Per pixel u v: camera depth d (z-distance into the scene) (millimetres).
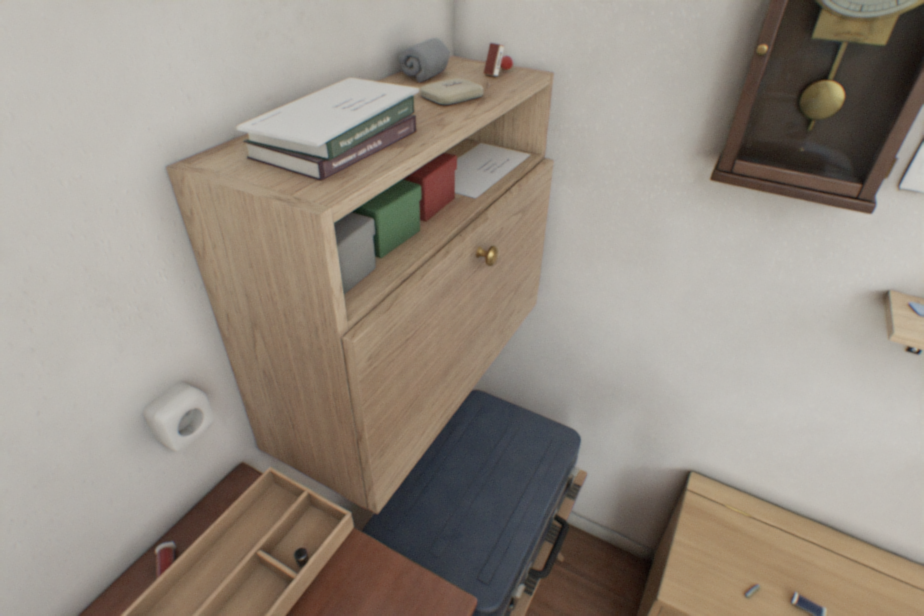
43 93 512
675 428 1345
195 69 636
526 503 1188
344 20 820
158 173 636
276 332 712
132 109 587
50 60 509
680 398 1290
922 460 1078
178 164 643
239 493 871
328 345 667
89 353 630
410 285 731
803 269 999
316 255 586
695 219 1049
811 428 1161
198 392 743
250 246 638
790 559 1198
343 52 839
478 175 983
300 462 893
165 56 601
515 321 1184
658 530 1574
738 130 842
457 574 1065
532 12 997
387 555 794
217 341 796
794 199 945
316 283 612
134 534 771
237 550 735
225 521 745
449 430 1348
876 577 1170
